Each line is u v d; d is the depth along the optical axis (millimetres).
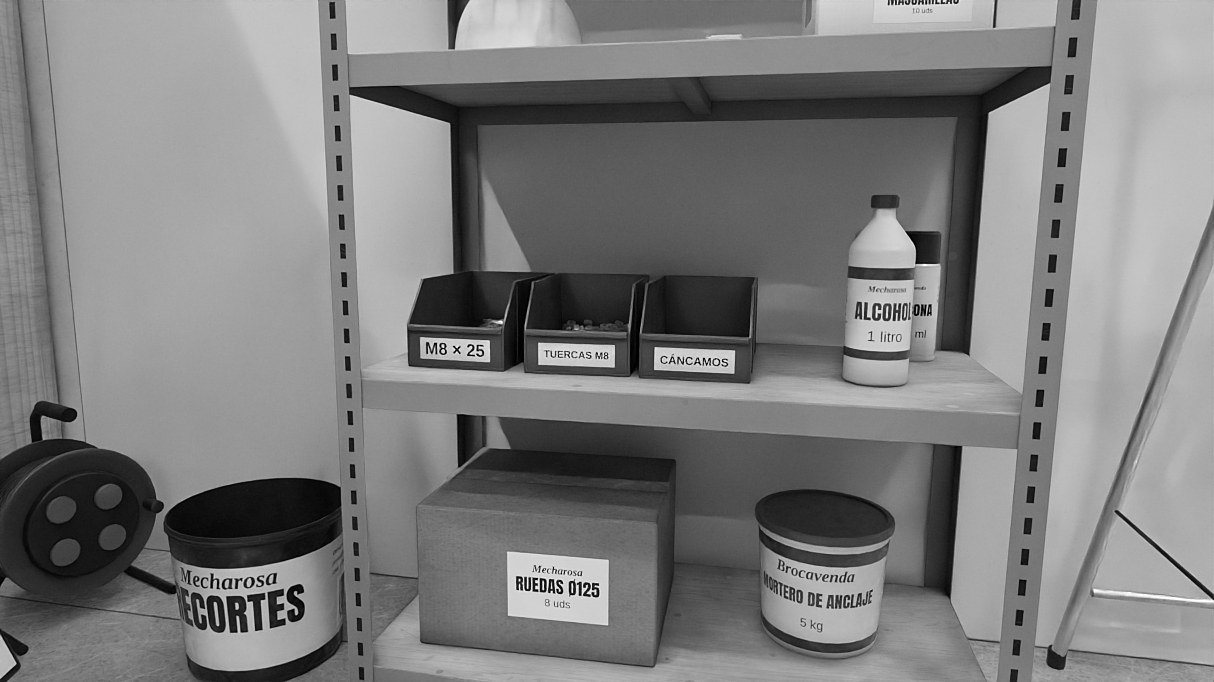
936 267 1198
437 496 1198
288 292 1587
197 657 1247
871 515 1208
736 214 1379
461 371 1120
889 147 1310
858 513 1216
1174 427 1282
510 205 1463
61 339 1722
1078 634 1362
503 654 1167
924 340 1211
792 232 1363
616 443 1488
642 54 928
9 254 1609
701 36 1347
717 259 1397
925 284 1197
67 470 1412
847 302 1055
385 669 1130
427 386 1050
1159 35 1206
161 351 1672
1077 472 1324
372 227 1528
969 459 1357
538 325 1173
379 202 1517
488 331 1107
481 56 969
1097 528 1202
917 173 1307
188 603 1230
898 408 928
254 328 1616
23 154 1630
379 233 1527
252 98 1541
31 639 1385
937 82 1142
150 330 1670
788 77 1109
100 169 1637
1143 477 1303
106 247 1663
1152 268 1255
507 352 1128
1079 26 827
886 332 1018
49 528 1382
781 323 1390
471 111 1437
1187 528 1300
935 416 919
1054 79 839
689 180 1387
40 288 1680
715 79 1129
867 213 1333
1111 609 1344
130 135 1611
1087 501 1327
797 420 953
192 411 1678
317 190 1541
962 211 1290
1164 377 1075
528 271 1474
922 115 1279
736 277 1261
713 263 1400
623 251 1431
